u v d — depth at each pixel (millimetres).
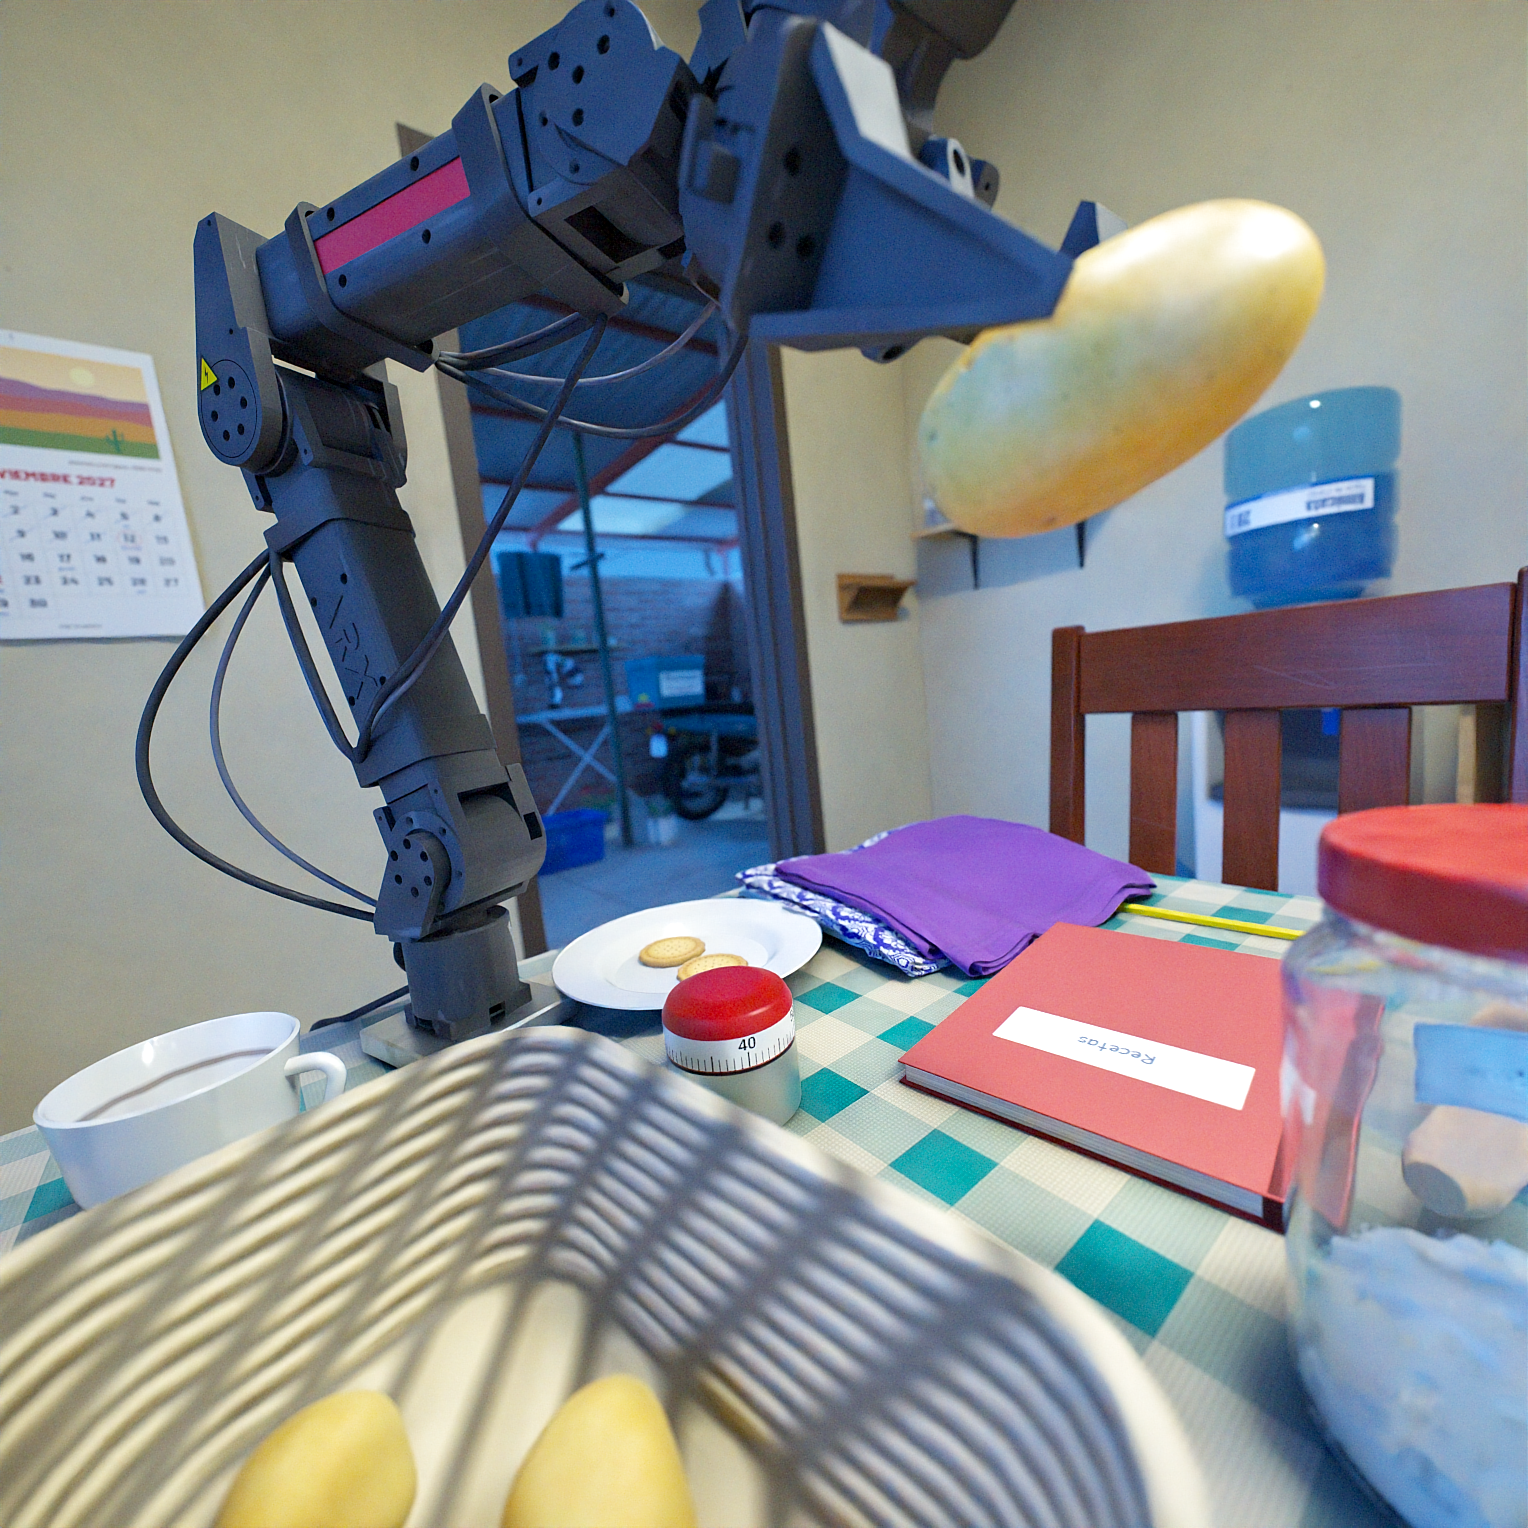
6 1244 289
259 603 1205
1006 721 2141
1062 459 163
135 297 1097
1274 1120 268
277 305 363
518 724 5597
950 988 425
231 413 367
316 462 371
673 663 4337
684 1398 191
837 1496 159
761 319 184
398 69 1316
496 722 1459
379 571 385
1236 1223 237
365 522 387
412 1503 169
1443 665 533
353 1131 221
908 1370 149
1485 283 1261
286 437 370
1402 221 1329
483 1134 244
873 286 178
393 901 379
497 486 4601
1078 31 1705
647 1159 214
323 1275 209
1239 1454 172
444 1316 225
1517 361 1245
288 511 385
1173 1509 98
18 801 1035
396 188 319
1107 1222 242
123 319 1089
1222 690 646
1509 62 1207
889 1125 304
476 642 1434
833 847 2115
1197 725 1406
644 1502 146
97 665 1083
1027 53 1803
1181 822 1792
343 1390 204
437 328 374
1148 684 696
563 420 413
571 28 259
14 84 1015
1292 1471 168
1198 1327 203
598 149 262
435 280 333
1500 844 147
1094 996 375
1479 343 1276
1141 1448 105
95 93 1066
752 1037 295
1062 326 153
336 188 1259
